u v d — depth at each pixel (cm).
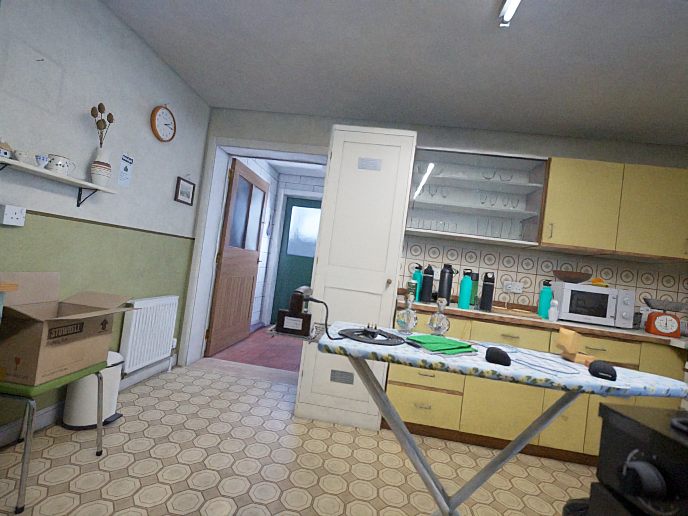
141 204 232.2
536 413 211.1
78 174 182.3
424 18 166.5
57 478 143.7
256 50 210.6
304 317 93.6
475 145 278.1
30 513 124.6
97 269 202.6
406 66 207.1
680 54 168.3
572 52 176.6
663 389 86.4
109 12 188.6
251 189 379.9
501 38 173.2
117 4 185.2
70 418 179.8
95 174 183.5
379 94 244.3
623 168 235.8
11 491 133.6
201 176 301.5
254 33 194.6
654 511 45.8
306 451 188.3
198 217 298.4
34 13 151.0
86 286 196.4
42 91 158.6
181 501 139.9
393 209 227.2
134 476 150.9
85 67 178.5
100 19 183.7
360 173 231.2
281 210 509.3
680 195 231.4
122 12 191.2
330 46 197.4
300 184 507.8
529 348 213.0
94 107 175.5
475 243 275.0
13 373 127.4
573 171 239.2
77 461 155.9
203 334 319.8
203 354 324.8
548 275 267.7
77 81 175.1
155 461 163.0
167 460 165.0
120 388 232.5
